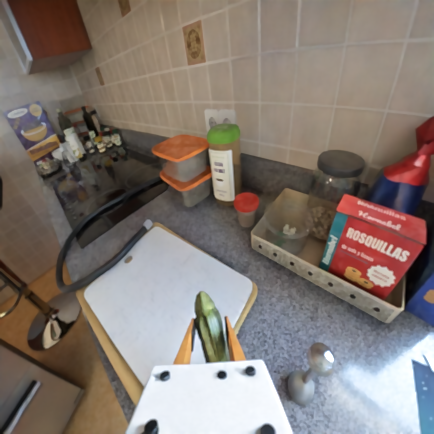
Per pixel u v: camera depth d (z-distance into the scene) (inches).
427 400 8.33
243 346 12.04
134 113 41.01
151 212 25.02
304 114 17.13
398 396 8.79
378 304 11.12
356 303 12.31
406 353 10.03
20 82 49.26
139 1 24.30
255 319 13.18
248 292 13.78
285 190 21.34
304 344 11.53
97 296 15.42
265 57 17.08
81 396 38.58
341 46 12.93
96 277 16.62
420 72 10.59
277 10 14.56
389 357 10.10
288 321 12.71
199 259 16.77
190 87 25.70
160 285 15.37
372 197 13.16
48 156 50.99
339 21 12.28
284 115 18.52
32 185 58.76
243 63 18.85
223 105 23.23
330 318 12.35
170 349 11.72
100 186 33.45
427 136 9.91
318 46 13.94
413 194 11.24
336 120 15.49
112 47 34.61
